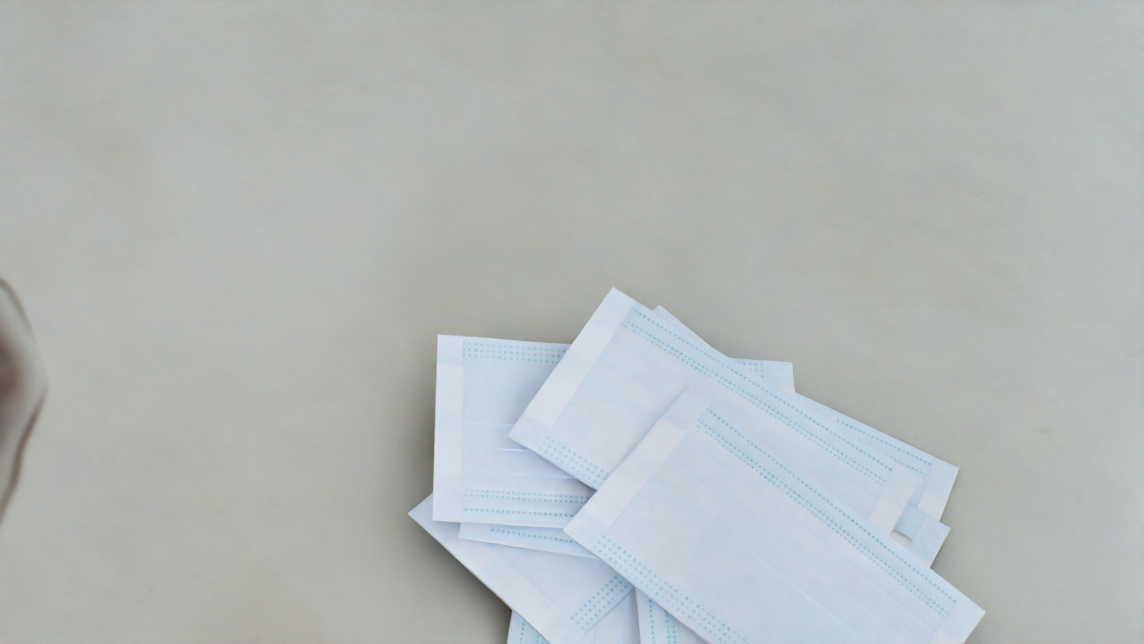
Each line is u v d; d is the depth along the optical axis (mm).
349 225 906
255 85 953
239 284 874
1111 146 1021
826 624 781
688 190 953
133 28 965
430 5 1008
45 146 908
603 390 812
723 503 795
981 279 946
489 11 1012
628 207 940
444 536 789
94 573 772
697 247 931
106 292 860
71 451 806
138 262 873
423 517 792
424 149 943
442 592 791
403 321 875
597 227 929
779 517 796
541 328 885
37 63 941
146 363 839
